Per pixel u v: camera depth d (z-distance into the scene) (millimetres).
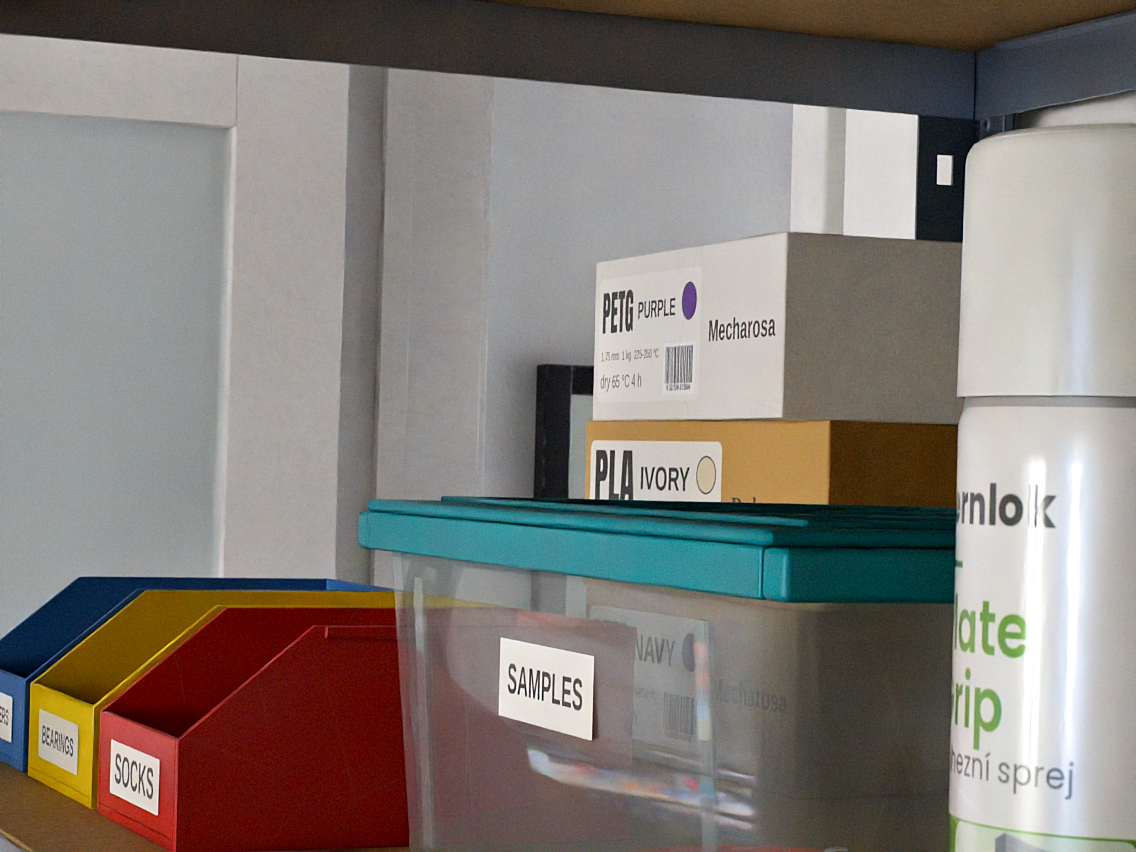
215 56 2420
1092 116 1395
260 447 2434
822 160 1628
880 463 1086
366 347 2520
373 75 2523
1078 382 502
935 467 1099
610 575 678
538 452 2686
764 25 1392
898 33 1406
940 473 1100
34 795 1023
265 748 895
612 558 678
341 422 2510
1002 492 512
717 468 1150
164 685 985
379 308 2519
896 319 1093
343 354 2511
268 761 895
